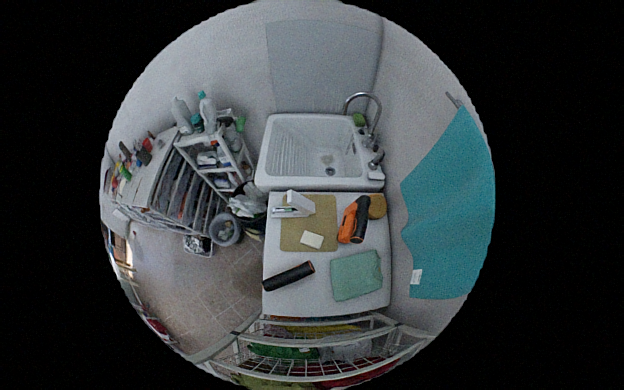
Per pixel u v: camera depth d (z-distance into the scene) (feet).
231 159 2.967
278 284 1.358
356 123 2.708
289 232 2.115
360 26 0.983
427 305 0.806
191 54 1.278
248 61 1.845
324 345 0.890
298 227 2.140
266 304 1.710
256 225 5.048
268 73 2.137
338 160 3.595
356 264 1.804
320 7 0.677
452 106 0.573
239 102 2.703
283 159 2.829
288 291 1.791
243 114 3.016
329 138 3.436
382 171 2.371
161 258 4.419
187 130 2.383
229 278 4.306
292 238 2.079
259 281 4.291
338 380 0.339
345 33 1.236
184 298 3.798
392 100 1.690
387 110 1.916
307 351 1.035
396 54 1.053
